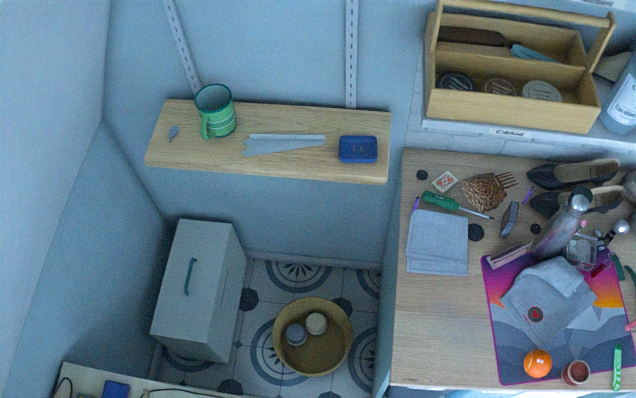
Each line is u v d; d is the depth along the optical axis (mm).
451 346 1098
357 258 2093
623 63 902
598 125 889
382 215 1744
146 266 1818
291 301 2094
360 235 1900
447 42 933
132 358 1717
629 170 1332
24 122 732
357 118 1230
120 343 1618
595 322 1107
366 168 1154
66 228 1262
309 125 1222
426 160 1359
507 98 828
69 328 1291
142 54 1165
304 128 1218
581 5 894
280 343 1948
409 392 1617
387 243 1827
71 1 757
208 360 1947
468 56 893
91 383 1200
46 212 1058
